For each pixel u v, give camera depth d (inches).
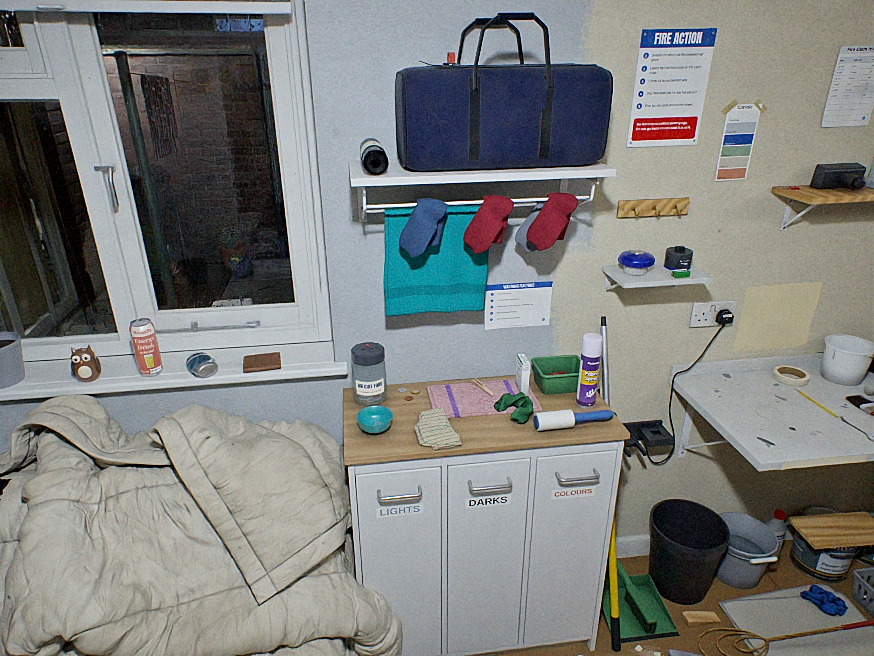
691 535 90.19
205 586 61.40
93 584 55.18
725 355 81.59
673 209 71.30
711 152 69.67
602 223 71.34
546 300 74.38
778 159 71.18
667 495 90.56
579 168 58.41
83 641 54.17
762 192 72.61
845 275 79.03
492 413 68.71
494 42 61.66
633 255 69.42
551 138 56.35
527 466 65.62
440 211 59.56
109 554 59.60
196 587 61.20
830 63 67.45
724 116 68.17
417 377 76.34
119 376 70.87
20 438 64.64
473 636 75.30
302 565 60.74
